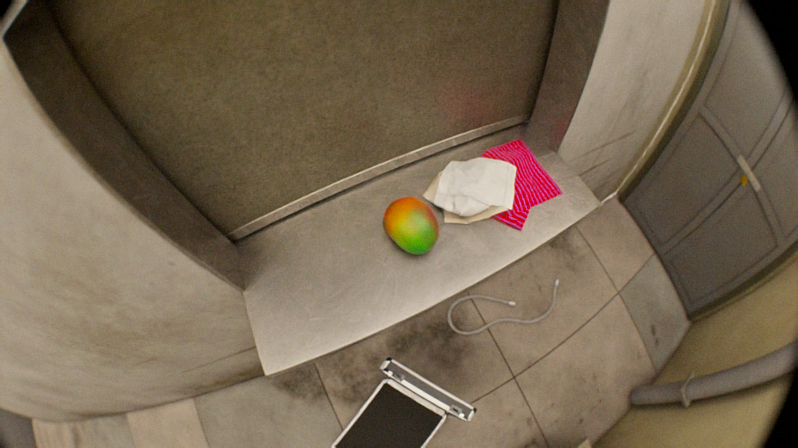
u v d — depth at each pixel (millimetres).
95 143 214
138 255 356
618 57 420
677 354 967
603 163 969
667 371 931
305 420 1244
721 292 760
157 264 396
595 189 1240
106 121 239
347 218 649
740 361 321
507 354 1299
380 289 563
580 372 1169
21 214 146
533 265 1505
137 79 256
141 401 1083
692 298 1054
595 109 580
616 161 1049
